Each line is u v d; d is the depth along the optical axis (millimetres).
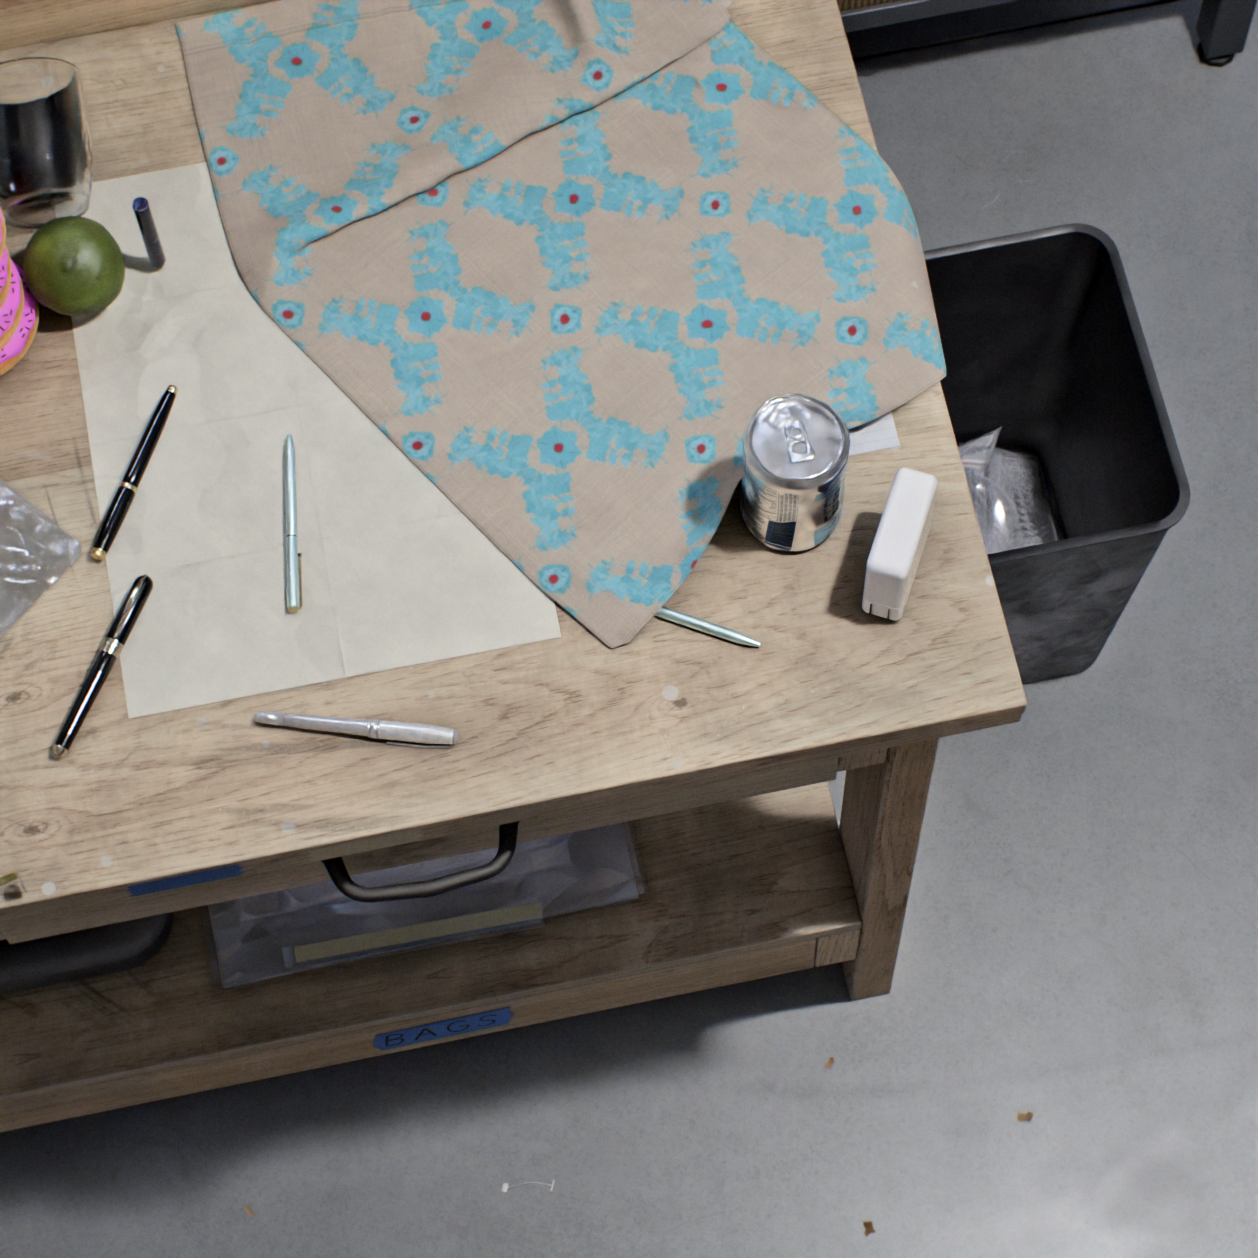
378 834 2071
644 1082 2818
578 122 2274
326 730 2090
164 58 2306
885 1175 2780
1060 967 2850
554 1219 2772
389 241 2239
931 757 2274
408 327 2211
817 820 2657
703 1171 2785
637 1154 2793
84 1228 2778
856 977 2772
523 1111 2810
